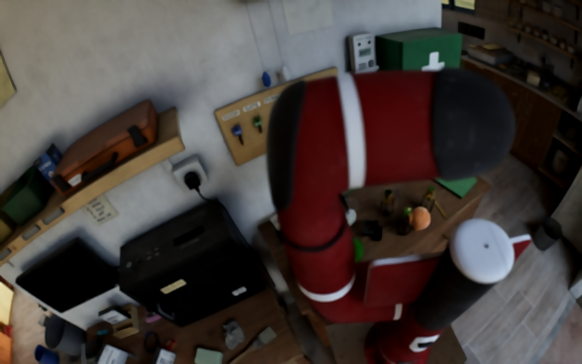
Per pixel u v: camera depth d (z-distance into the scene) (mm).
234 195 869
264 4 522
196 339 863
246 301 948
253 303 937
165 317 804
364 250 846
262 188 906
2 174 411
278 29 580
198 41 519
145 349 840
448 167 175
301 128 183
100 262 691
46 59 349
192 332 886
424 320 346
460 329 1249
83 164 405
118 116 504
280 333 837
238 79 627
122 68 472
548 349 896
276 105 195
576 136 1389
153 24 444
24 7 226
